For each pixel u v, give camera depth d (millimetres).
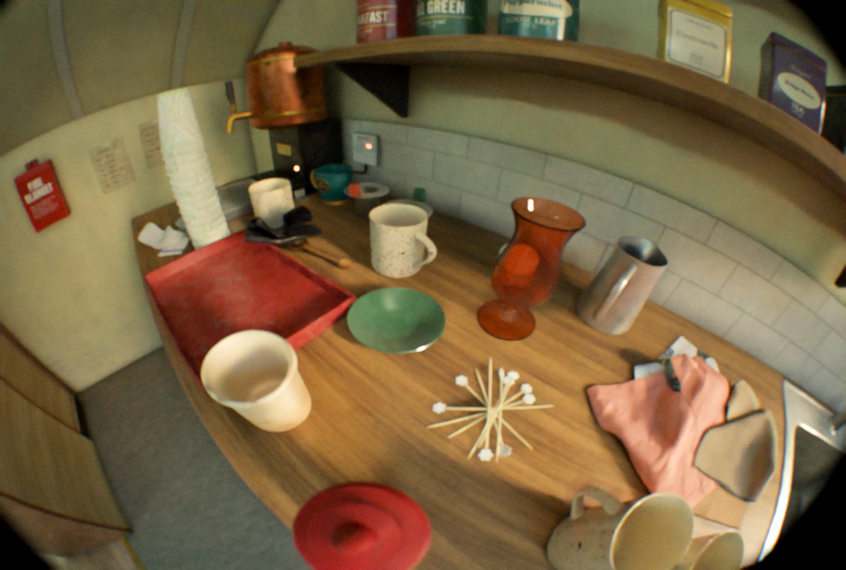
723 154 230
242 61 848
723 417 182
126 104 664
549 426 245
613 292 279
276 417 212
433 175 612
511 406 270
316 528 63
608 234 419
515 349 337
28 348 580
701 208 292
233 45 726
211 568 375
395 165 668
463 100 483
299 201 692
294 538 62
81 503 279
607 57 163
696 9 88
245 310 371
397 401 279
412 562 57
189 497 622
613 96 310
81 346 841
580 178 410
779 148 118
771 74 73
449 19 266
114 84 536
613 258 325
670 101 216
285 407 213
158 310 324
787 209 172
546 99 385
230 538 520
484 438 218
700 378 217
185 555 386
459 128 522
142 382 1021
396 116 603
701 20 93
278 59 491
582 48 172
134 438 762
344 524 64
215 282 417
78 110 501
